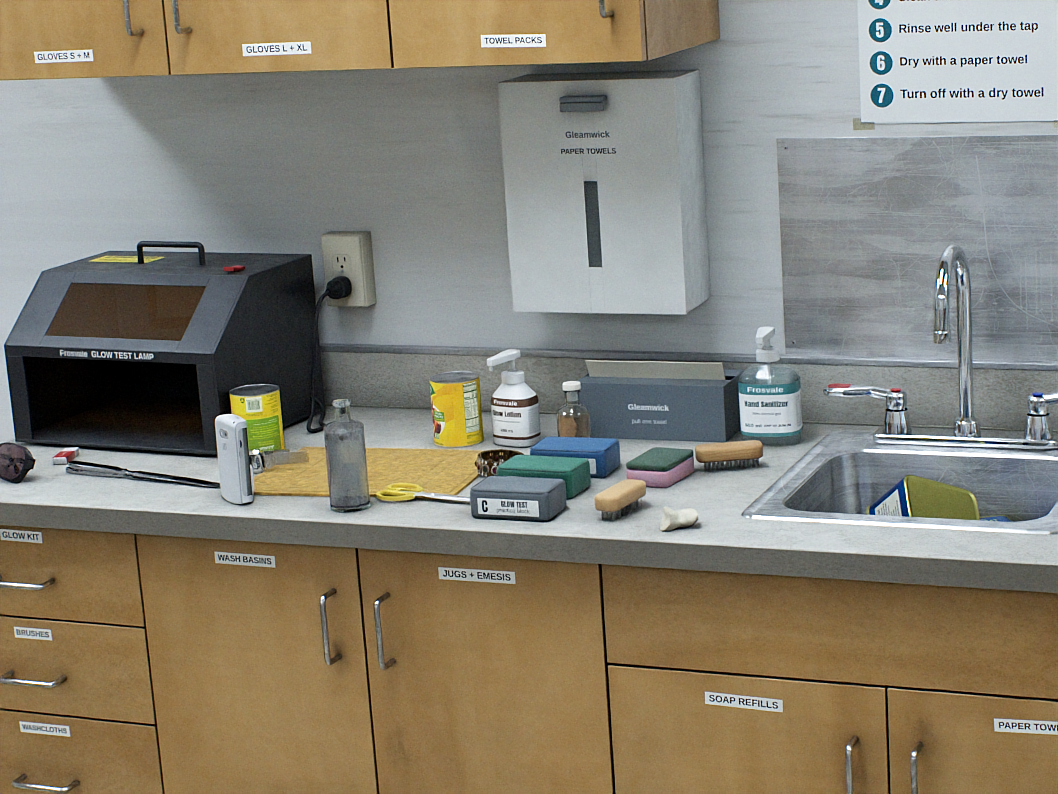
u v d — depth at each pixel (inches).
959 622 111.83
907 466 128.82
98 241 154.60
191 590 129.50
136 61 134.94
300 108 146.13
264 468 133.28
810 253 134.97
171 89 149.56
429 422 143.22
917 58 129.69
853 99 131.80
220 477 128.52
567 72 138.36
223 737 131.05
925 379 133.26
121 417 148.29
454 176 142.98
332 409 148.41
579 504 123.03
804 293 135.70
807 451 130.47
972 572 109.56
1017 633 110.79
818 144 133.22
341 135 145.43
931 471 128.31
